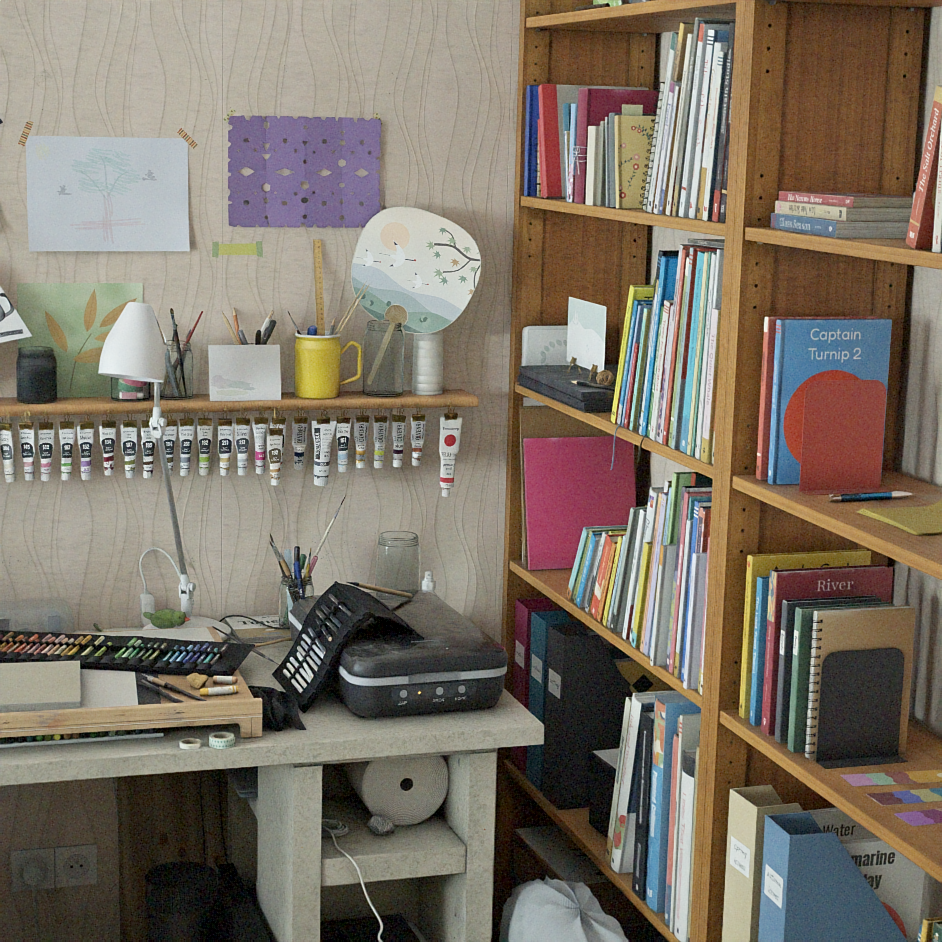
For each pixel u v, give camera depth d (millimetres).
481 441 3828
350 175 3648
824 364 2735
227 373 3559
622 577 3261
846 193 2677
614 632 3311
